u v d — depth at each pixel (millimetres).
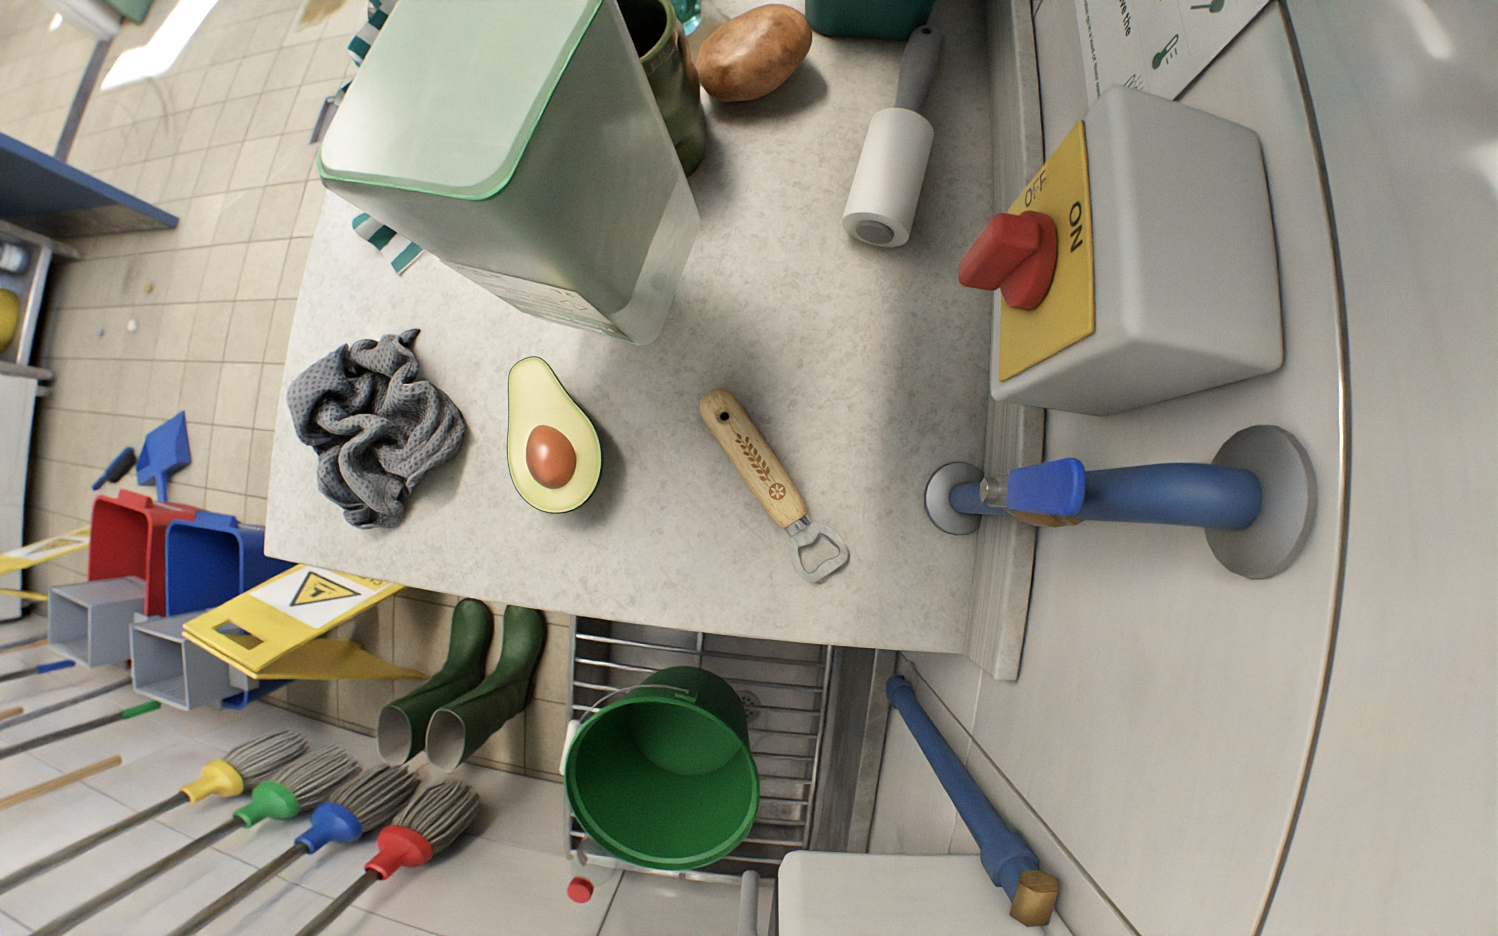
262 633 824
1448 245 95
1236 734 163
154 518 1010
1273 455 155
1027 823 304
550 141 172
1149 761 209
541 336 432
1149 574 235
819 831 977
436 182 163
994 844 282
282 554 425
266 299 1359
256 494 1336
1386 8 100
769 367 431
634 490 428
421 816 896
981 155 439
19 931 397
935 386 431
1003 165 408
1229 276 156
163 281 1361
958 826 412
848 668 911
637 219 265
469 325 433
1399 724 102
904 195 388
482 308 433
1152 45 221
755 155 438
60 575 1323
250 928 578
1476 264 88
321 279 435
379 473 415
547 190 183
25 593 878
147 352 1352
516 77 162
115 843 612
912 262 435
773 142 438
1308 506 141
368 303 434
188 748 961
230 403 1345
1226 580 183
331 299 434
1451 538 96
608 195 227
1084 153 179
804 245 435
